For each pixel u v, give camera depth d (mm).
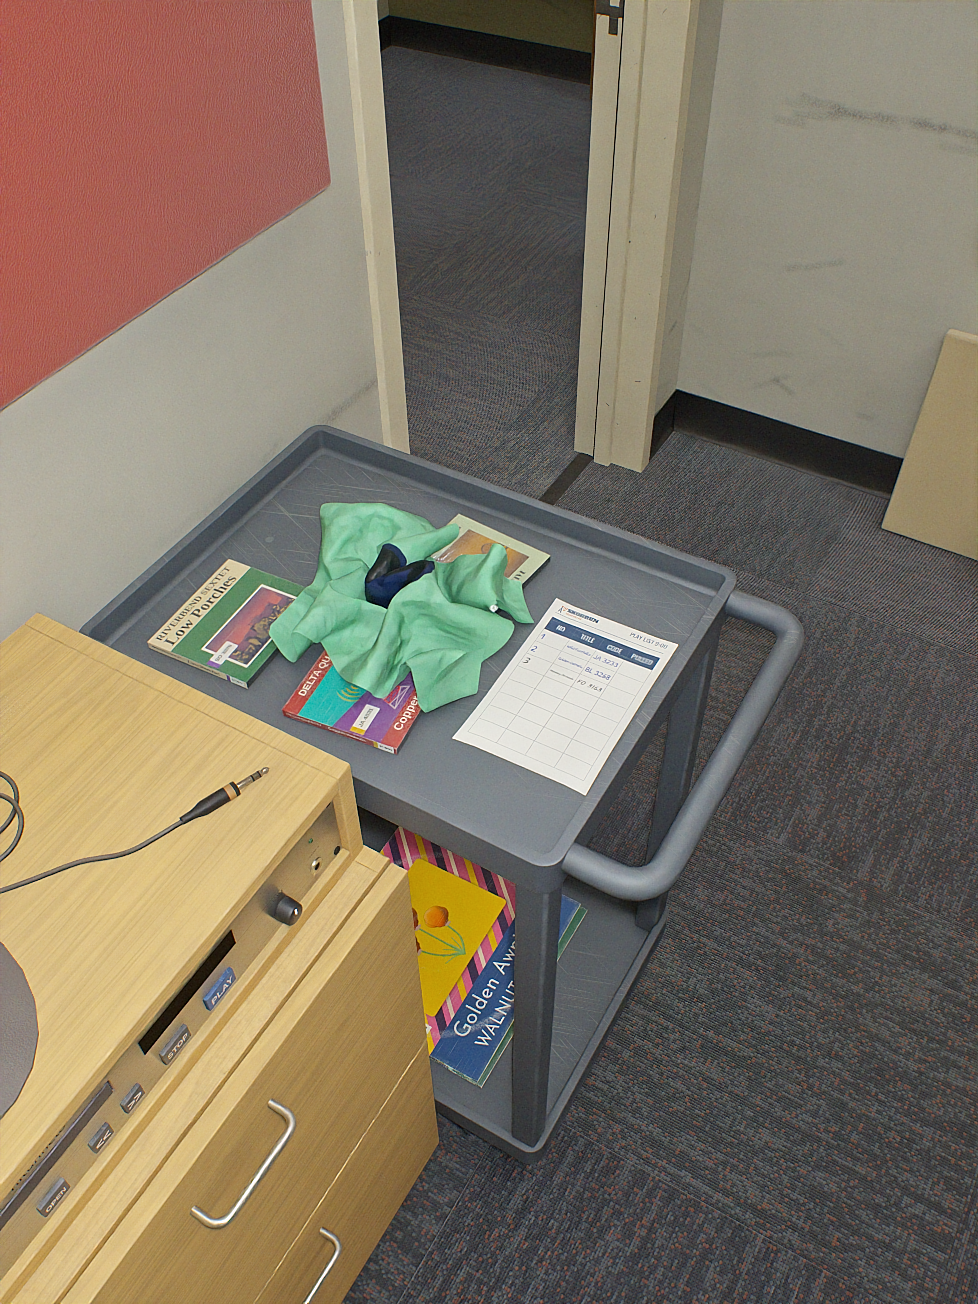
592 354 2501
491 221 3507
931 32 1930
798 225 2277
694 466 2664
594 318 2437
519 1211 1556
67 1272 817
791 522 2523
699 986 1779
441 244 3412
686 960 1809
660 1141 1617
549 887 980
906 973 1786
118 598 1180
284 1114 954
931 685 2193
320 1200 1186
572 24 4134
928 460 2362
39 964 844
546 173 3730
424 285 3249
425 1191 1576
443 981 1631
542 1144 1451
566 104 4117
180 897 881
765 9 2044
